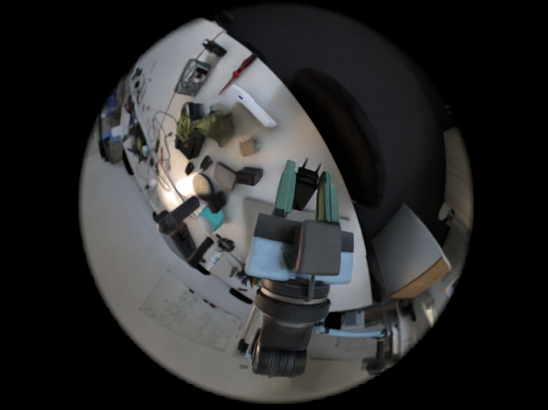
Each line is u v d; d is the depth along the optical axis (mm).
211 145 414
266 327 68
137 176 755
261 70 237
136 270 927
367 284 622
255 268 79
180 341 808
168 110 359
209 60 219
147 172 632
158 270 1285
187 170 480
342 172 428
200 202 604
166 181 598
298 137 331
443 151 400
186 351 729
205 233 728
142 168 639
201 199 588
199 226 709
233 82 271
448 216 603
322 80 170
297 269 66
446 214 595
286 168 139
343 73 543
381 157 214
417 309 751
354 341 1195
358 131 213
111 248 637
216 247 781
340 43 357
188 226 773
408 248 658
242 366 1163
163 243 1570
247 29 386
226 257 816
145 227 1351
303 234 75
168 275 1392
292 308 63
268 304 69
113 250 662
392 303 2289
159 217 715
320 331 242
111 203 804
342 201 392
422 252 483
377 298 652
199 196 548
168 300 1151
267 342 59
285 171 139
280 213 110
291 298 69
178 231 690
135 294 705
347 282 82
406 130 573
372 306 2517
